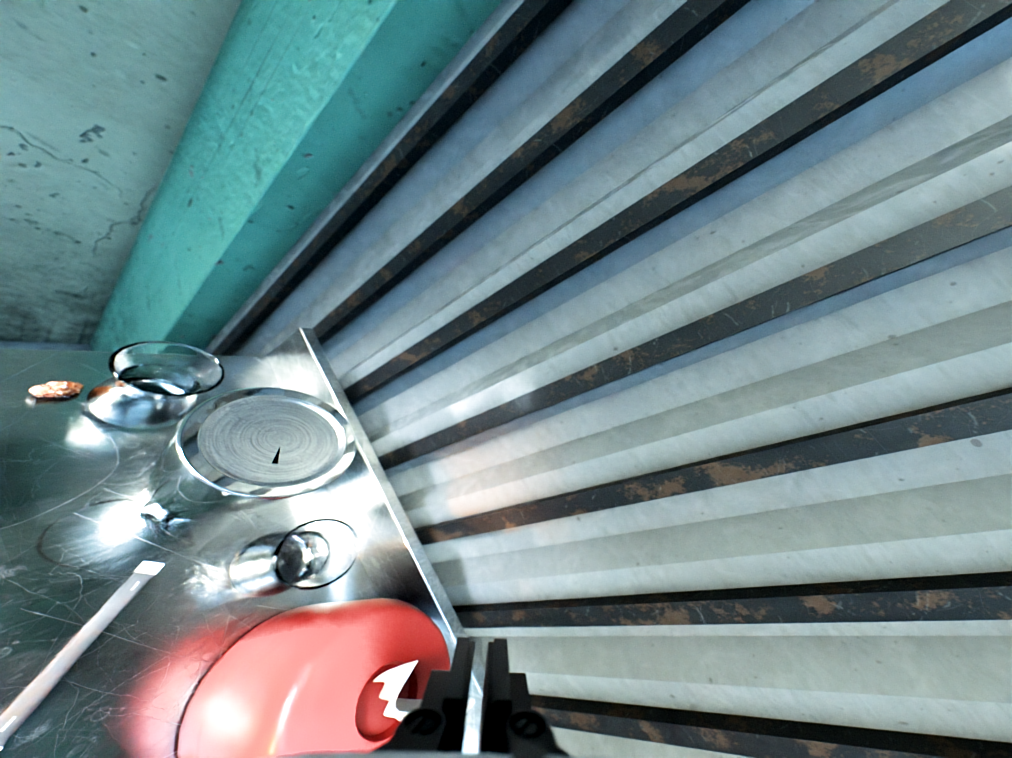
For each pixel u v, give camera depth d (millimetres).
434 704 101
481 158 348
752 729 244
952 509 201
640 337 264
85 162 503
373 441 433
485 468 385
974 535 189
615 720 292
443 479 418
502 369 355
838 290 196
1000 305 194
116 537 235
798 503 249
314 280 481
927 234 177
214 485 182
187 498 207
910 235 180
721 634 283
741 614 237
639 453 273
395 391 436
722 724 254
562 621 307
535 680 346
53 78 412
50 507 222
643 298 285
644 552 290
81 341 858
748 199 244
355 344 473
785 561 233
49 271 649
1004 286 193
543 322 333
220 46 434
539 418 341
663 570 273
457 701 95
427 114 324
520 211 327
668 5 234
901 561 205
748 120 219
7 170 482
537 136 273
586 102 253
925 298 208
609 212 266
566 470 306
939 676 209
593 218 272
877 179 213
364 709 191
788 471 216
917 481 218
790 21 225
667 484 252
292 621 238
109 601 215
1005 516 187
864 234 199
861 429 197
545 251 295
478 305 317
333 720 177
